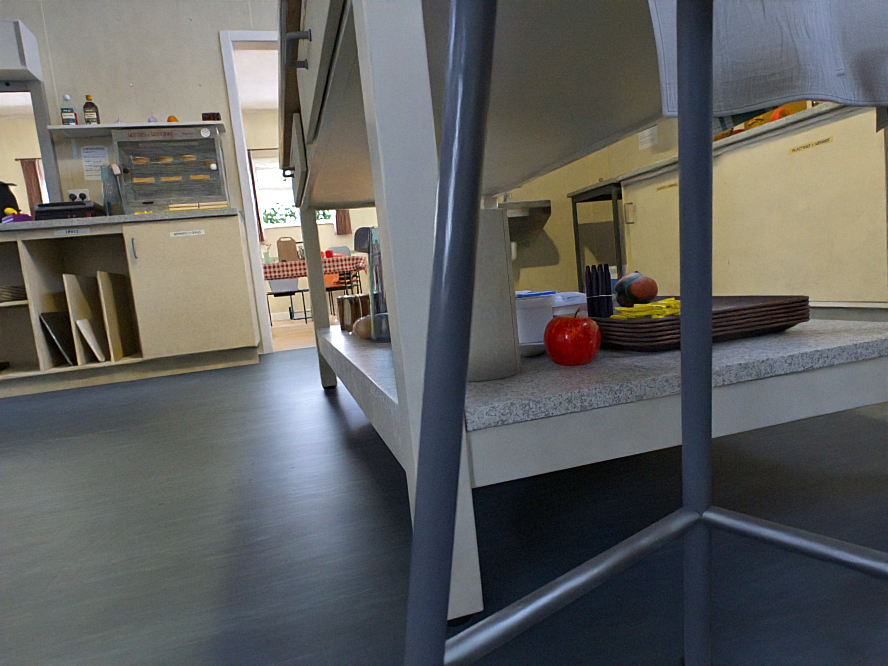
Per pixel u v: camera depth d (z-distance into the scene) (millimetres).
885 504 793
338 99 921
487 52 244
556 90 1041
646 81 1045
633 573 687
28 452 1669
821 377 735
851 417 1187
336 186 1772
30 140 7755
